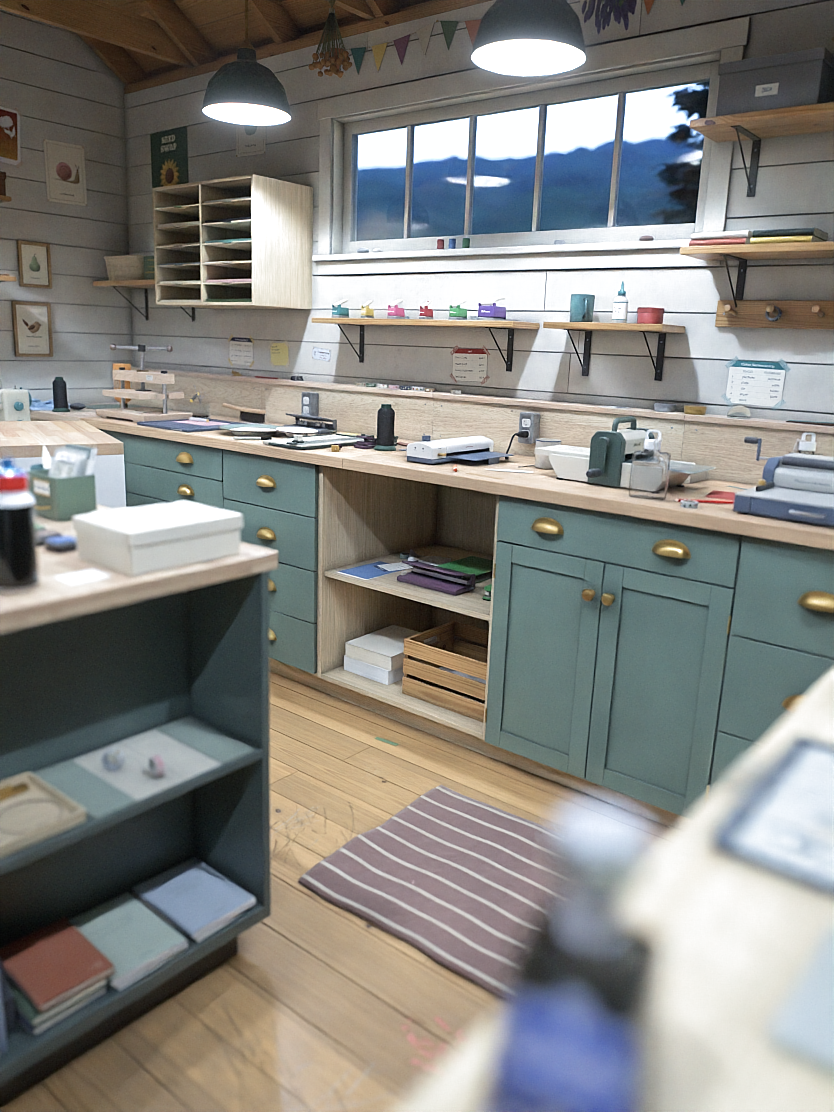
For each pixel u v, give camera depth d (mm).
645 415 2755
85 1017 1482
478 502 3345
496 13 2153
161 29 3822
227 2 3683
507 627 2537
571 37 2147
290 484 3025
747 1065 467
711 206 2612
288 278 3617
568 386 3032
